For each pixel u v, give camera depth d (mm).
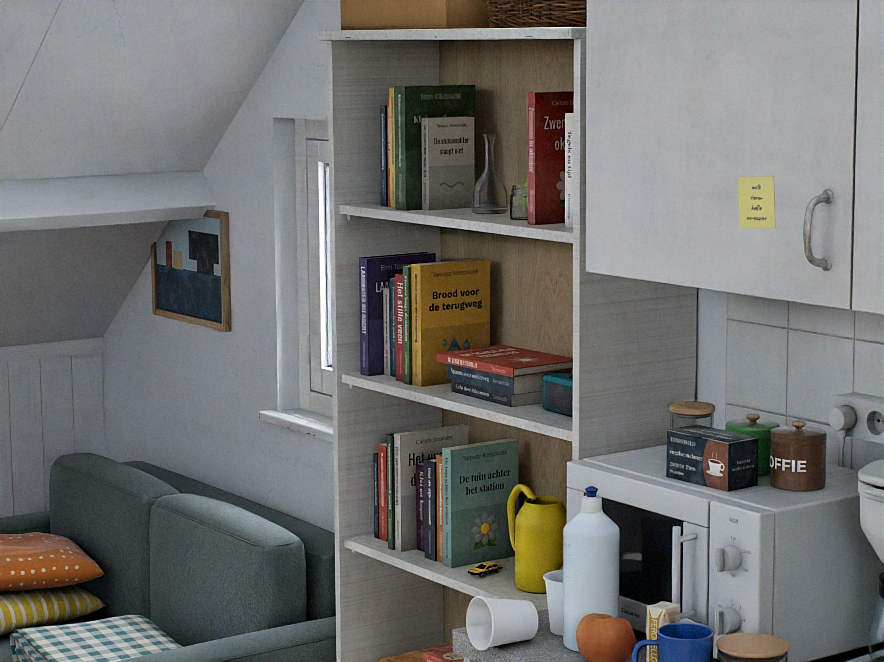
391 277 3982
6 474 5435
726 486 2982
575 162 3314
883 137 2677
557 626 3125
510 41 3860
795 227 2829
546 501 3708
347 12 3842
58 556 4738
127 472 4907
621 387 3417
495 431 4019
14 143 4551
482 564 3785
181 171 4937
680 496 2987
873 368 3161
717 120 2941
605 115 3152
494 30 3433
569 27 3265
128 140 4722
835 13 2728
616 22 3110
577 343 3354
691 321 3494
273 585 4282
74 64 4373
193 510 4543
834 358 3229
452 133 3825
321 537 4458
